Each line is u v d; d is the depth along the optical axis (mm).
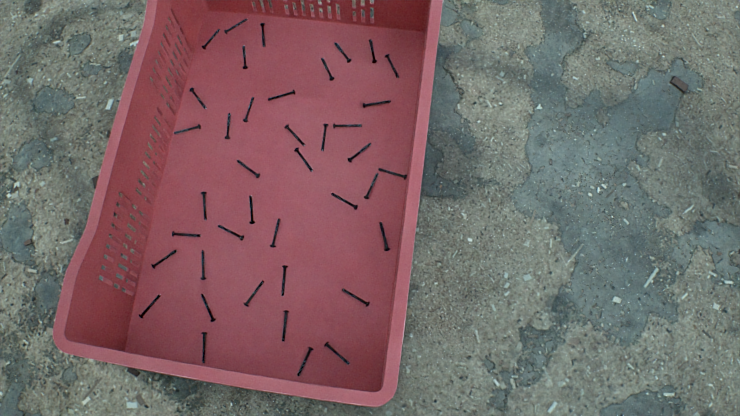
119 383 901
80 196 986
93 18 1085
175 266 940
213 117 1012
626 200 996
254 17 1068
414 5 995
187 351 904
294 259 946
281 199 973
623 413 898
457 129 1027
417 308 942
